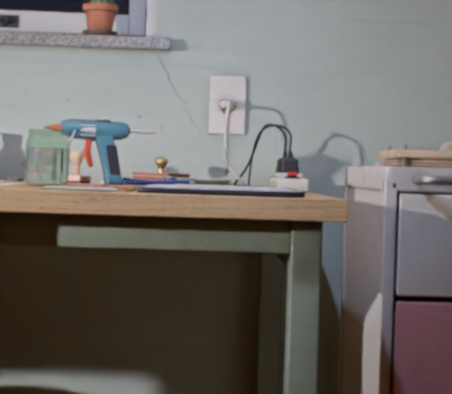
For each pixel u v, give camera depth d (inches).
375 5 81.89
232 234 56.88
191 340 81.90
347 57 81.89
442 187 61.11
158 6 81.31
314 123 81.90
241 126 81.35
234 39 81.56
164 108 81.48
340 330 76.51
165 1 81.32
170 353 81.86
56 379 81.60
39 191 54.64
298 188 70.30
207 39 81.49
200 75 81.53
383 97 82.05
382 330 61.15
